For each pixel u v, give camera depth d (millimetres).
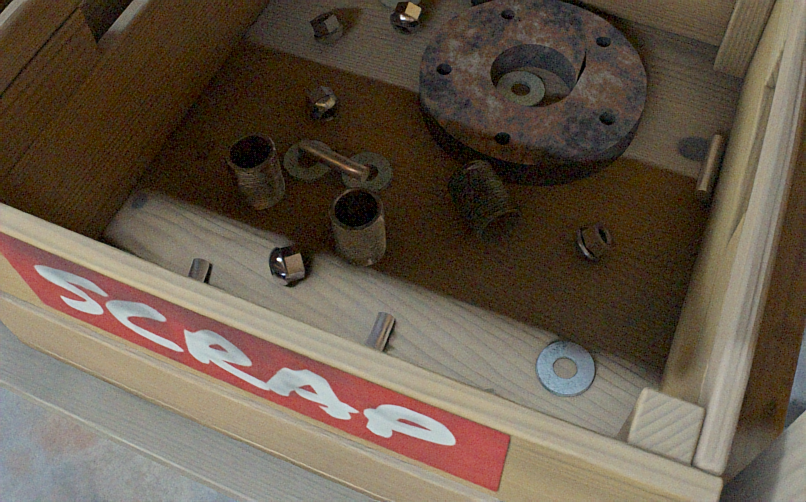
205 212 556
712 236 474
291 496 469
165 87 559
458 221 548
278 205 557
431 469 368
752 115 470
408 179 566
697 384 339
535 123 558
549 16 611
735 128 548
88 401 500
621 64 585
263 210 556
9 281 403
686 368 390
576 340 502
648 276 524
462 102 569
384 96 605
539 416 293
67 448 835
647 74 612
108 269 327
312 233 545
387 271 530
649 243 536
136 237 547
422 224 547
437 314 513
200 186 567
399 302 518
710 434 288
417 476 389
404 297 520
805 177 603
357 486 460
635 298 516
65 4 438
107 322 385
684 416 293
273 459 480
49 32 434
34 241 335
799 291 554
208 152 582
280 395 365
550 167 543
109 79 498
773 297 552
